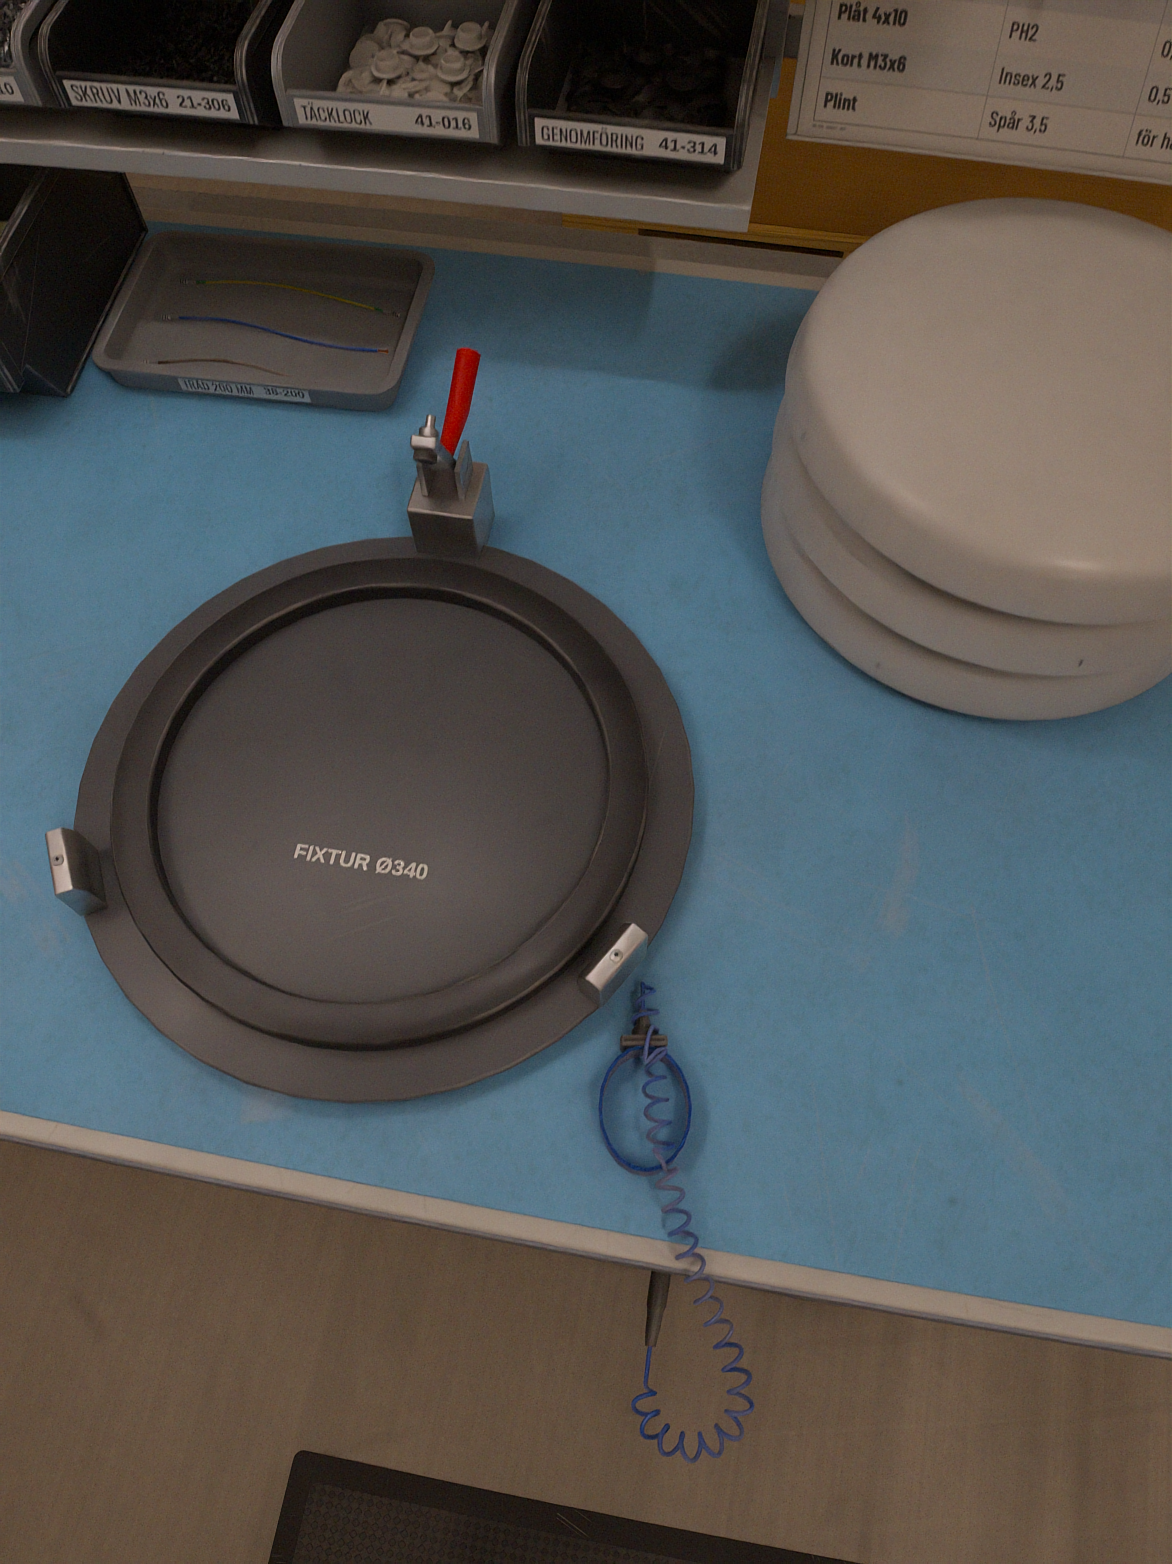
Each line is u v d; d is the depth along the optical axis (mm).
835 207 2029
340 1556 1321
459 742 700
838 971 652
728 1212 597
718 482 804
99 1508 1352
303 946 646
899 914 666
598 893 642
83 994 652
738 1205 598
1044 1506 1338
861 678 734
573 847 670
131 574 778
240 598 749
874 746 713
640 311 878
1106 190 1901
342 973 639
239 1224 1493
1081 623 606
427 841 673
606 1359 1418
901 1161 606
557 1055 634
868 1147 610
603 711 692
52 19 656
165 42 729
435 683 719
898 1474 1357
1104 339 637
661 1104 621
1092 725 717
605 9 720
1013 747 711
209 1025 627
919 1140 611
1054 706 693
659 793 684
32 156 711
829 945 658
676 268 900
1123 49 654
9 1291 1459
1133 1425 1373
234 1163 613
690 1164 608
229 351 862
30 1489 1361
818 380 639
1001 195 1947
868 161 1937
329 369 851
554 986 634
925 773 704
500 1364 1418
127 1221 1496
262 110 684
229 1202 1505
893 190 1977
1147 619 606
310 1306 1449
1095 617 601
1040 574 587
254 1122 620
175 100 668
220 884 663
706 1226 594
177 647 733
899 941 659
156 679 723
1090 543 583
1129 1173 601
